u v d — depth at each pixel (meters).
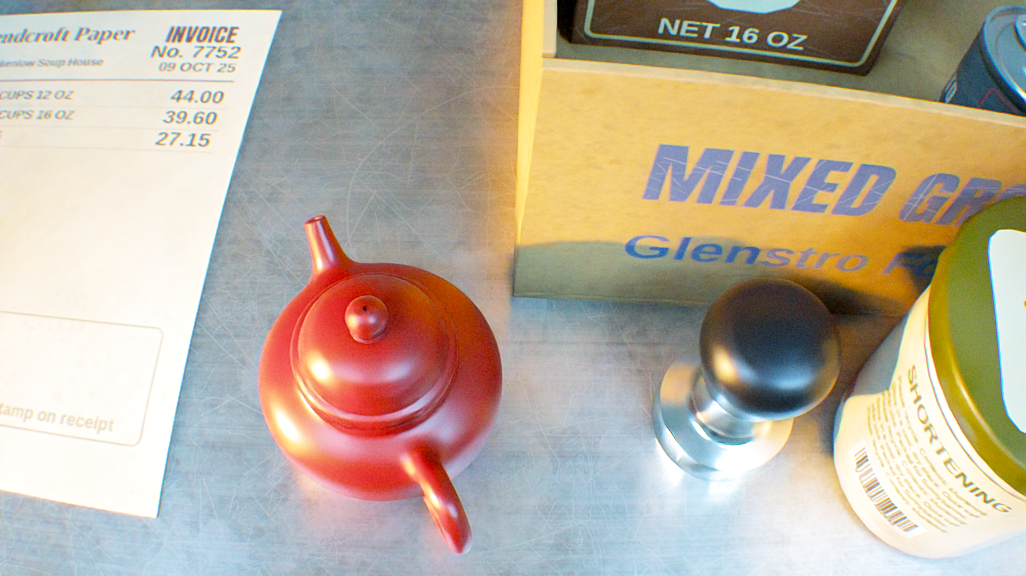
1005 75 0.329
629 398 0.374
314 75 0.440
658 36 0.447
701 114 0.274
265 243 0.394
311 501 0.343
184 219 0.395
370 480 0.309
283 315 0.333
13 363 0.355
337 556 0.334
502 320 0.386
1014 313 0.261
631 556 0.343
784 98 0.265
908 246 0.342
